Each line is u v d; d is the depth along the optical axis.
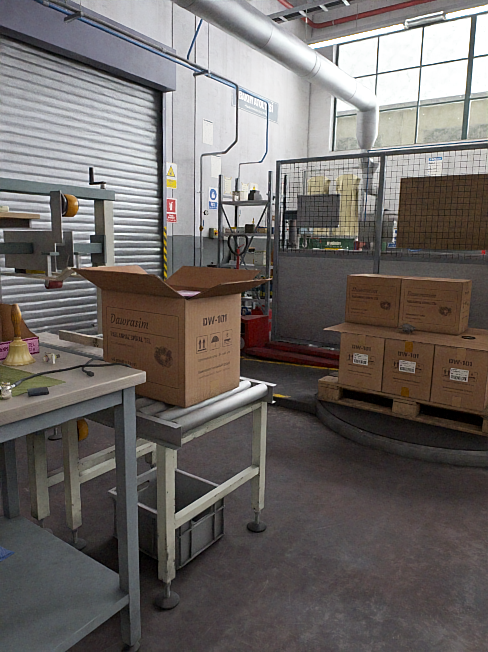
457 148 4.123
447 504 2.189
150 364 1.628
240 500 2.193
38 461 1.820
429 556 1.819
